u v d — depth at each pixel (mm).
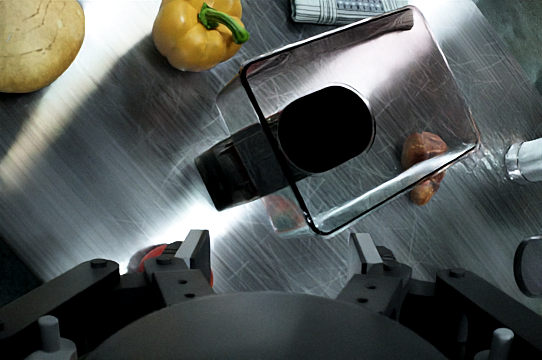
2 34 445
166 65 596
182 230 573
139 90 579
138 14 592
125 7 588
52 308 130
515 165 760
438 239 705
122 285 162
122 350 72
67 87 548
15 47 449
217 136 607
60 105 542
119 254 542
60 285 145
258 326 70
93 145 550
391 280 144
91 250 532
